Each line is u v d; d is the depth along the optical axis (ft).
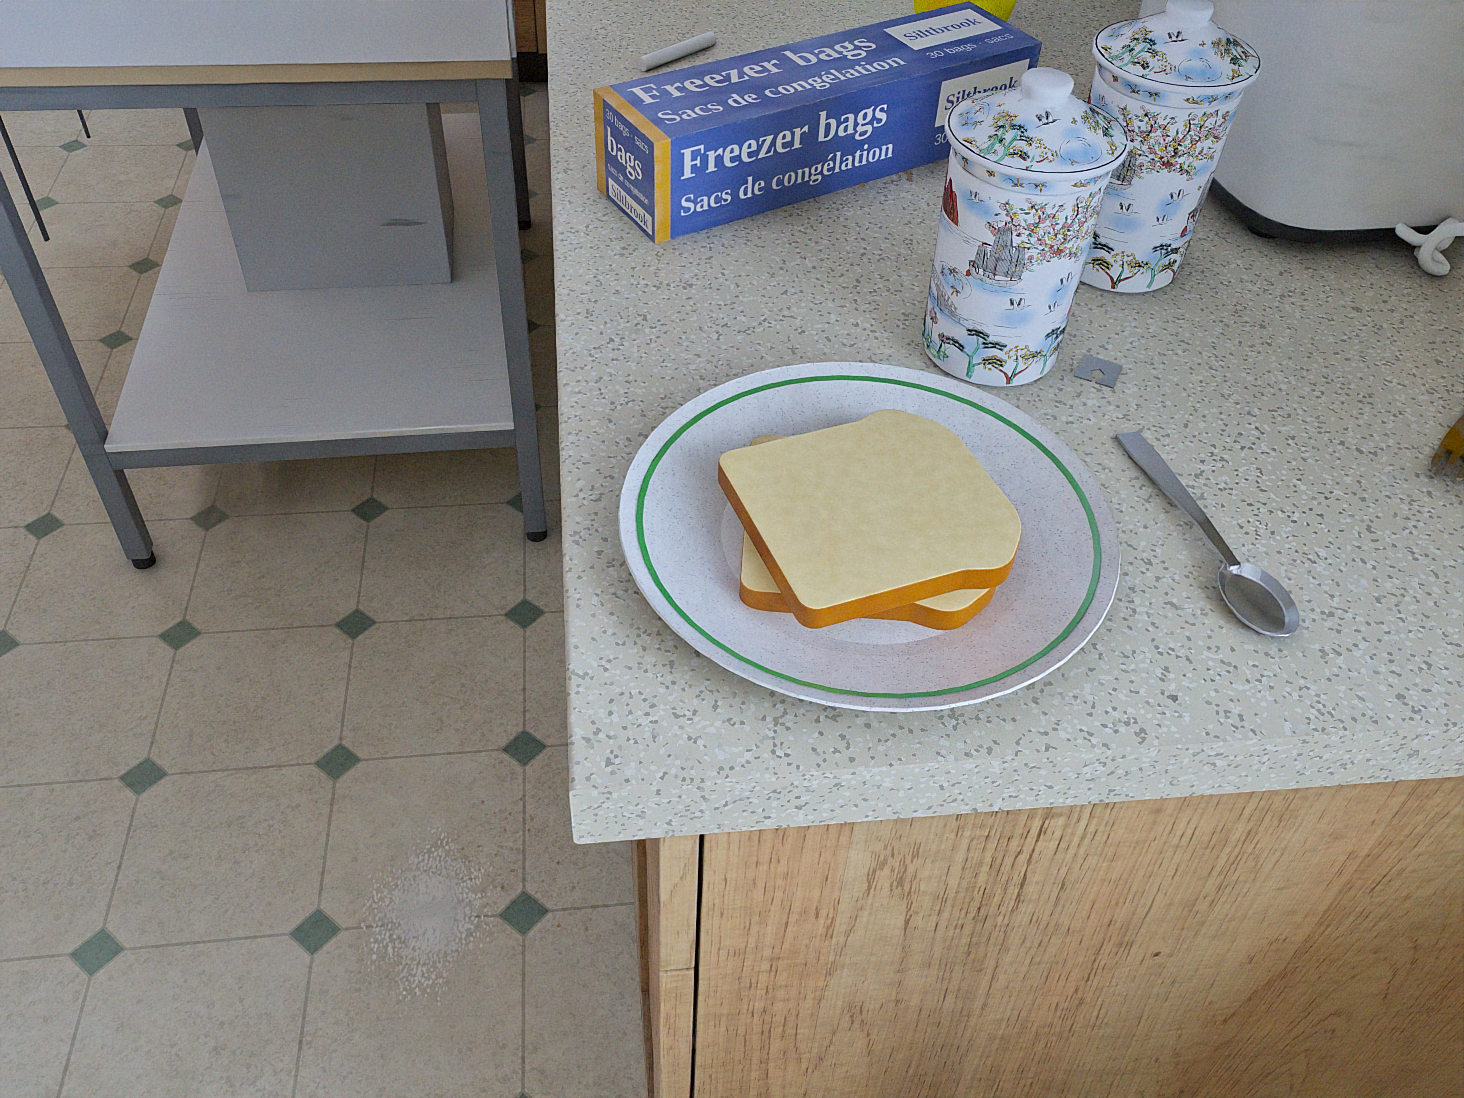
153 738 5.218
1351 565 1.925
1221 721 1.703
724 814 1.665
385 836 4.930
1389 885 2.133
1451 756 1.768
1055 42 3.241
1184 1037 2.493
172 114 8.996
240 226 5.962
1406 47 2.267
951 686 1.653
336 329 6.020
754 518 1.792
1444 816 1.989
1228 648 1.796
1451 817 1.993
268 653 5.557
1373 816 1.964
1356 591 1.886
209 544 6.015
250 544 6.025
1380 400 2.221
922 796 1.689
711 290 2.389
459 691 5.446
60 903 4.687
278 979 4.508
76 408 5.219
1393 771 1.779
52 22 4.119
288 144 5.716
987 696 1.625
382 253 6.159
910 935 2.070
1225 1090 2.719
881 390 2.100
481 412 5.622
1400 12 2.228
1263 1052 2.592
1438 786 1.922
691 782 1.605
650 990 3.774
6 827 4.904
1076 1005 2.333
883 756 1.641
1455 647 1.814
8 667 5.453
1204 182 2.289
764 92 2.509
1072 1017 2.369
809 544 1.759
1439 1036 2.633
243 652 5.556
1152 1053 2.533
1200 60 2.134
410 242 6.138
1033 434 2.020
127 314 7.291
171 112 9.016
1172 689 1.739
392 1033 4.384
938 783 1.672
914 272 2.459
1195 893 2.078
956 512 1.816
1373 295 2.457
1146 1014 2.396
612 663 1.734
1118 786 1.727
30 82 4.259
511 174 4.752
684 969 2.084
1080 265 2.078
